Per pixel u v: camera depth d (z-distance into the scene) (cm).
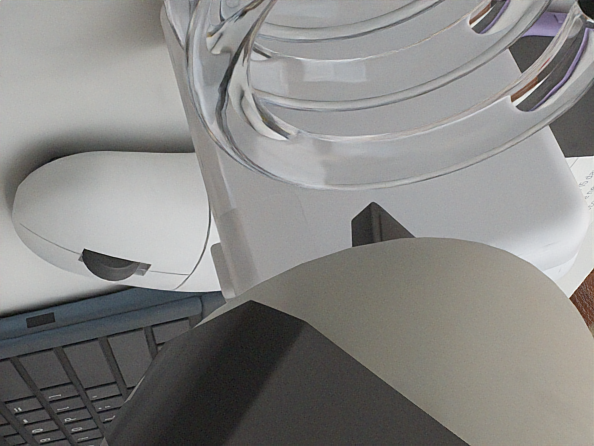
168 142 27.1
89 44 22.2
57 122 24.6
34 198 24.5
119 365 37.7
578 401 7.0
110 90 24.1
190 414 5.1
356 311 8.1
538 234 16.8
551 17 25.7
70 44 21.9
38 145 25.2
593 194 40.2
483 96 18.3
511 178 17.4
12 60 21.8
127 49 22.8
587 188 39.3
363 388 5.2
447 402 6.7
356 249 9.4
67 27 21.4
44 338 33.1
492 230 16.9
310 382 5.1
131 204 24.6
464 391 6.8
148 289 34.4
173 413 5.2
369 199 17.6
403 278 8.4
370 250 9.2
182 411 5.2
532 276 8.8
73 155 24.8
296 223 17.5
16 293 32.7
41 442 44.5
